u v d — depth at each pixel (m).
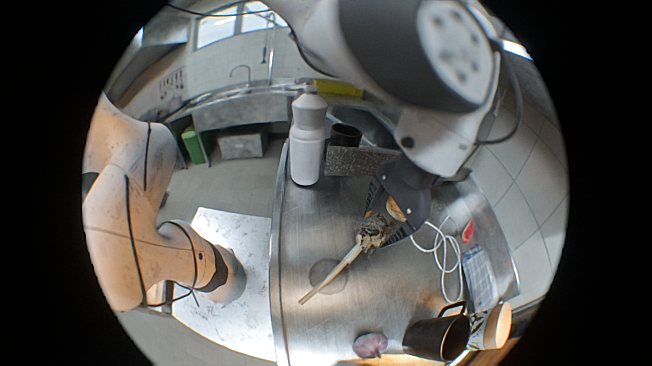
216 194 1.340
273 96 1.143
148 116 0.785
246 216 0.435
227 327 0.191
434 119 0.088
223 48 0.911
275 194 0.329
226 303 0.237
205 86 1.246
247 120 1.269
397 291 0.219
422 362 0.083
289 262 0.247
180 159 1.400
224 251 0.284
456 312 0.154
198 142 1.392
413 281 0.231
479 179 0.353
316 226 0.306
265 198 1.405
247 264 0.334
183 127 1.328
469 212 0.388
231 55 1.050
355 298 0.211
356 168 0.332
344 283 0.230
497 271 0.179
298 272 0.236
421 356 0.076
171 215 1.014
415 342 0.108
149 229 0.064
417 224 0.168
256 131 1.605
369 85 0.056
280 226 0.281
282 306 0.188
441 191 0.443
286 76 1.513
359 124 1.078
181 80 0.923
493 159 0.269
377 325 0.172
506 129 0.172
